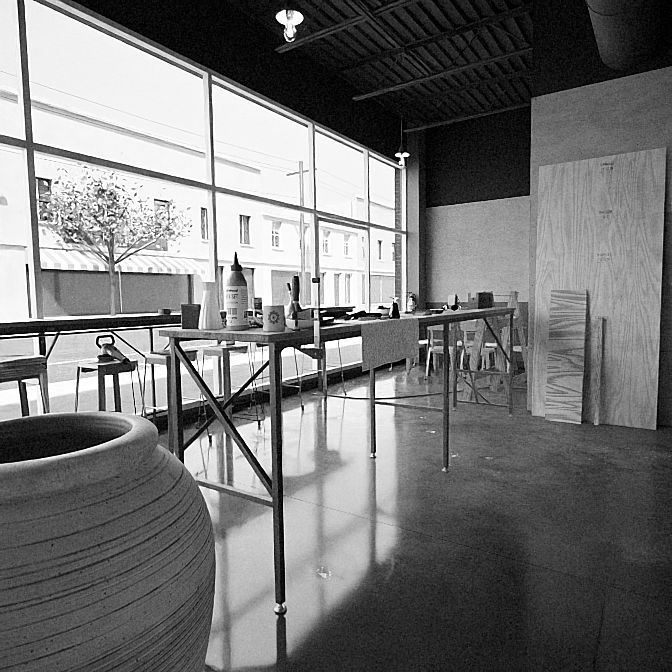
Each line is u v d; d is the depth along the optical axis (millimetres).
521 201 7722
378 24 4507
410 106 7692
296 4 5012
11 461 1072
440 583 2014
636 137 4276
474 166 8092
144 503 819
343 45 5792
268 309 1824
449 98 7429
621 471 3243
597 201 4439
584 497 2839
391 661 1588
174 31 4384
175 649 811
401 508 2729
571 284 4562
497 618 1791
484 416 4758
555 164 4633
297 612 1842
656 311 4194
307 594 1953
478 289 8204
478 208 8106
